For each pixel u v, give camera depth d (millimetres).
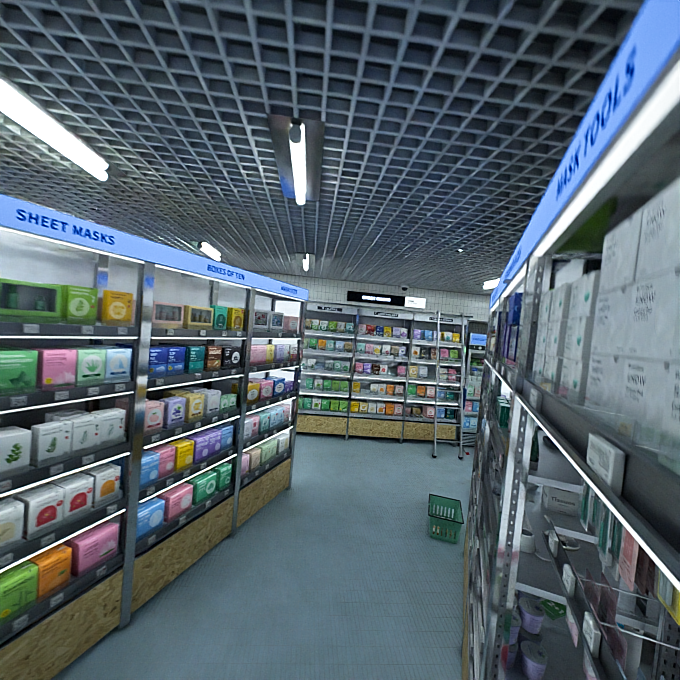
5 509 1345
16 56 1075
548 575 1052
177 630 1881
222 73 1059
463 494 3853
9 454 1333
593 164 468
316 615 2062
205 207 2351
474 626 1569
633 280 405
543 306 830
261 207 2299
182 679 1632
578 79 981
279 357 3191
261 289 2760
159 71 1578
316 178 1716
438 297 5368
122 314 1710
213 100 1191
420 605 2211
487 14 785
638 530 267
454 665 1826
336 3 1169
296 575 2375
